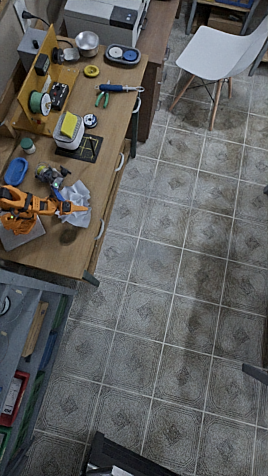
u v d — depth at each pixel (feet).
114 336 5.572
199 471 4.940
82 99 3.852
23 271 5.799
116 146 3.644
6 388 3.002
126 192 6.517
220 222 6.367
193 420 5.171
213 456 5.013
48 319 4.244
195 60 5.940
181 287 5.903
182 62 5.866
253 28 8.197
